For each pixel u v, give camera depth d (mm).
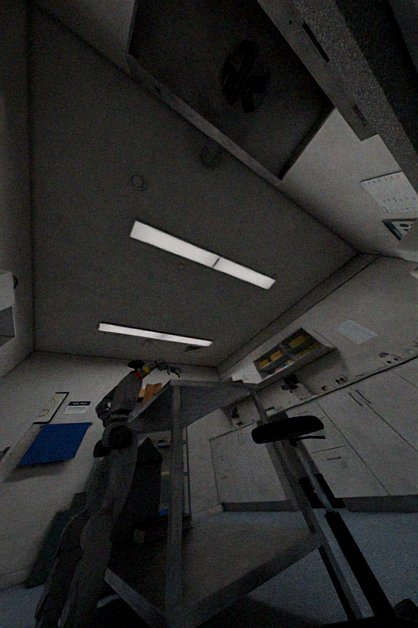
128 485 699
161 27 578
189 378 3920
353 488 1299
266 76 674
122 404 1005
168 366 1439
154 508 1246
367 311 2182
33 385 2465
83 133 1325
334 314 2526
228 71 653
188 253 2136
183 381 946
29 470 1837
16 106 1127
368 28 215
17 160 1289
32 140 1309
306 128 816
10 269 1704
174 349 3717
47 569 1287
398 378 1341
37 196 1547
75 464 2012
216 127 707
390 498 1177
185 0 552
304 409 1826
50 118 1249
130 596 500
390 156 903
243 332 3669
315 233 2256
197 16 574
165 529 946
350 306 2383
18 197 1432
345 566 738
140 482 1335
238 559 539
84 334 2933
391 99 264
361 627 379
